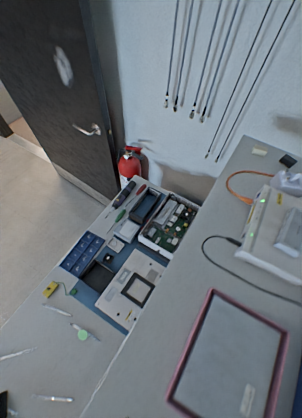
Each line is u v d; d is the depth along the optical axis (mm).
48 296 733
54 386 618
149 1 582
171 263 367
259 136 717
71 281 775
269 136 698
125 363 290
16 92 1228
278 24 481
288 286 356
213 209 430
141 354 296
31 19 713
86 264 795
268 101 617
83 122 1020
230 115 714
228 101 680
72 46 692
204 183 1073
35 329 690
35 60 876
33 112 1298
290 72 537
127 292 759
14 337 676
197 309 330
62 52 742
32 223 1794
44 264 1619
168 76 681
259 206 399
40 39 761
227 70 612
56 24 663
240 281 357
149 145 1072
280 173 438
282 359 290
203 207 431
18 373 629
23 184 2001
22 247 1680
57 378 628
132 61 754
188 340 297
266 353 294
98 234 878
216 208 432
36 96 1114
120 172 1162
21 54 905
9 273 1571
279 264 341
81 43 660
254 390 272
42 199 1925
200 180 1071
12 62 1000
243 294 346
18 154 2198
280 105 609
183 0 540
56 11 626
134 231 853
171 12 575
